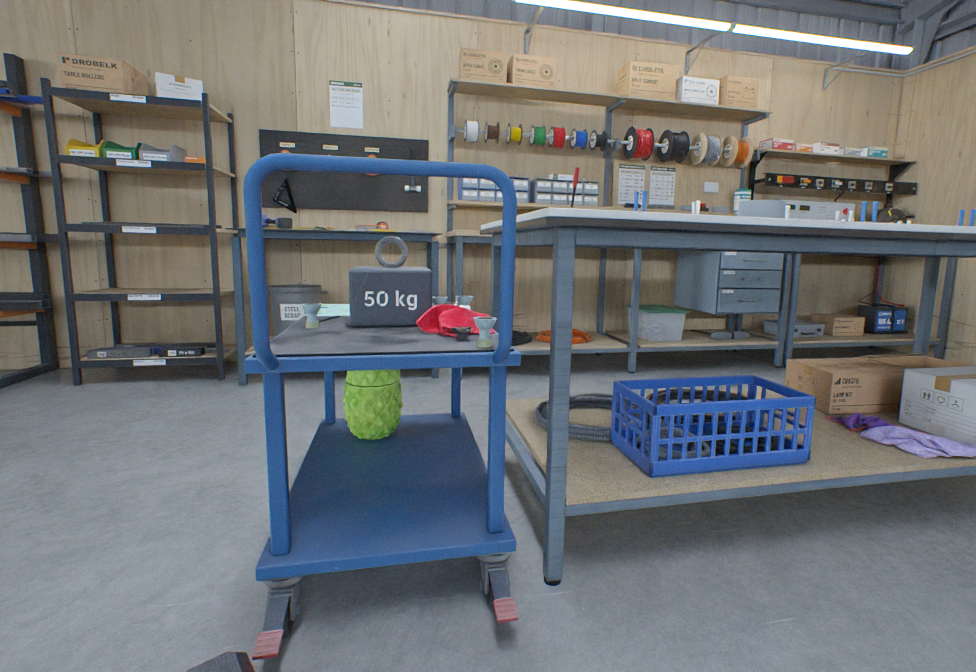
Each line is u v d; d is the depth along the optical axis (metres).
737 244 1.213
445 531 1.159
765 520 1.550
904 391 1.792
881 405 1.926
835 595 1.216
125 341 3.276
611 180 3.871
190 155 3.214
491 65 3.270
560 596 1.190
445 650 1.022
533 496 1.676
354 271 1.294
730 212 4.067
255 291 0.858
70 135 3.060
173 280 3.290
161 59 3.109
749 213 1.267
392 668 0.976
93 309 3.212
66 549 1.339
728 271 3.455
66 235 2.747
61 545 1.356
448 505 1.277
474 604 1.157
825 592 1.225
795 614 1.147
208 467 1.834
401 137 3.486
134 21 3.053
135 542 1.371
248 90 3.236
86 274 3.177
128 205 3.175
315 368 0.984
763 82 4.045
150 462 1.867
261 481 1.735
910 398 1.772
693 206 1.514
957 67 3.933
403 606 1.145
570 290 1.133
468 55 3.234
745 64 3.989
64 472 1.779
